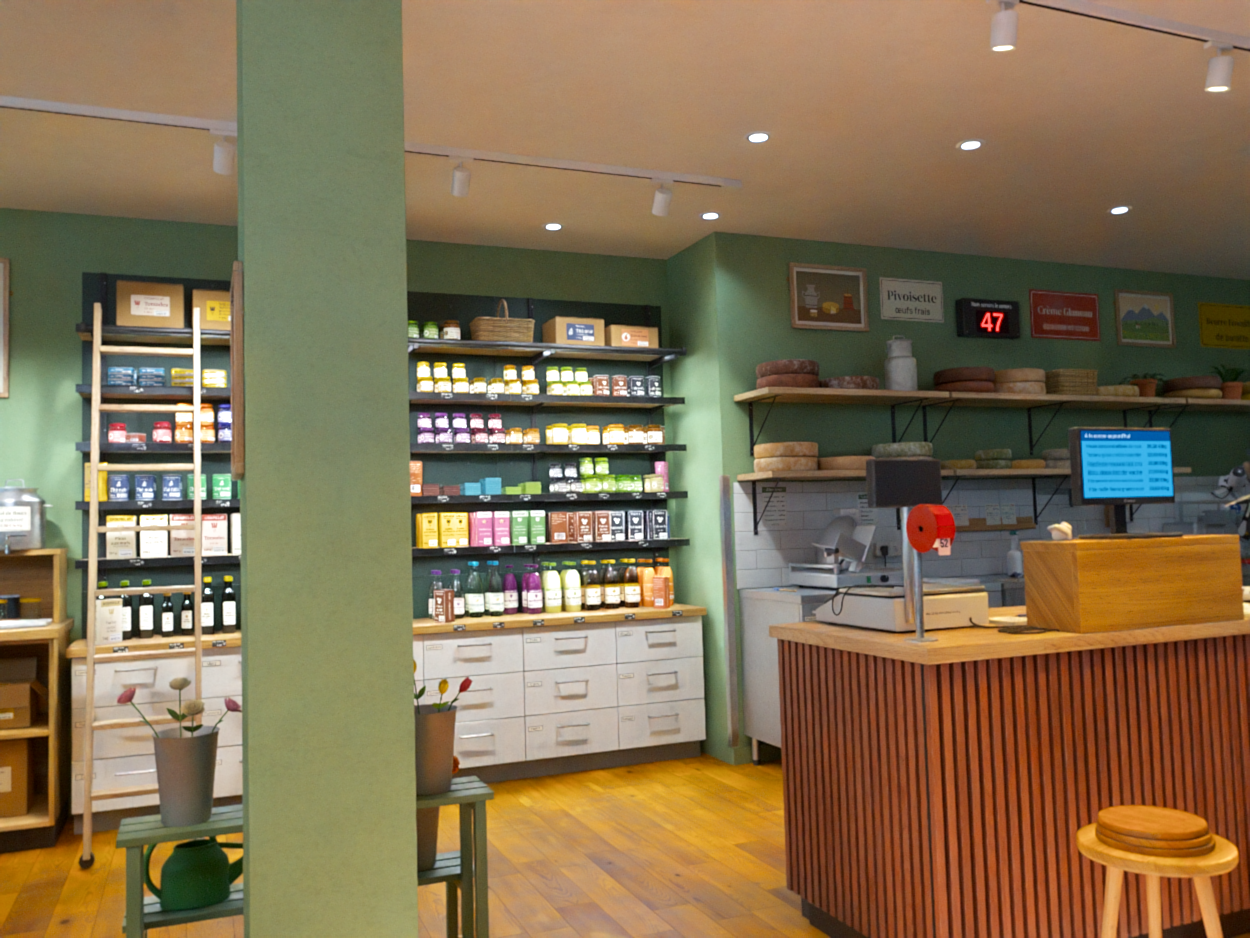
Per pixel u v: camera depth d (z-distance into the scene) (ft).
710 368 18.059
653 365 19.188
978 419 19.843
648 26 10.476
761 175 15.089
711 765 17.399
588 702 17.164
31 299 15.601
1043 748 8.938
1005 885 8.690
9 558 15.156
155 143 13.189
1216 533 20.301
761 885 11.593
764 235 18.260
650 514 18.401
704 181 15.020
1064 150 14.418
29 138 12.905
